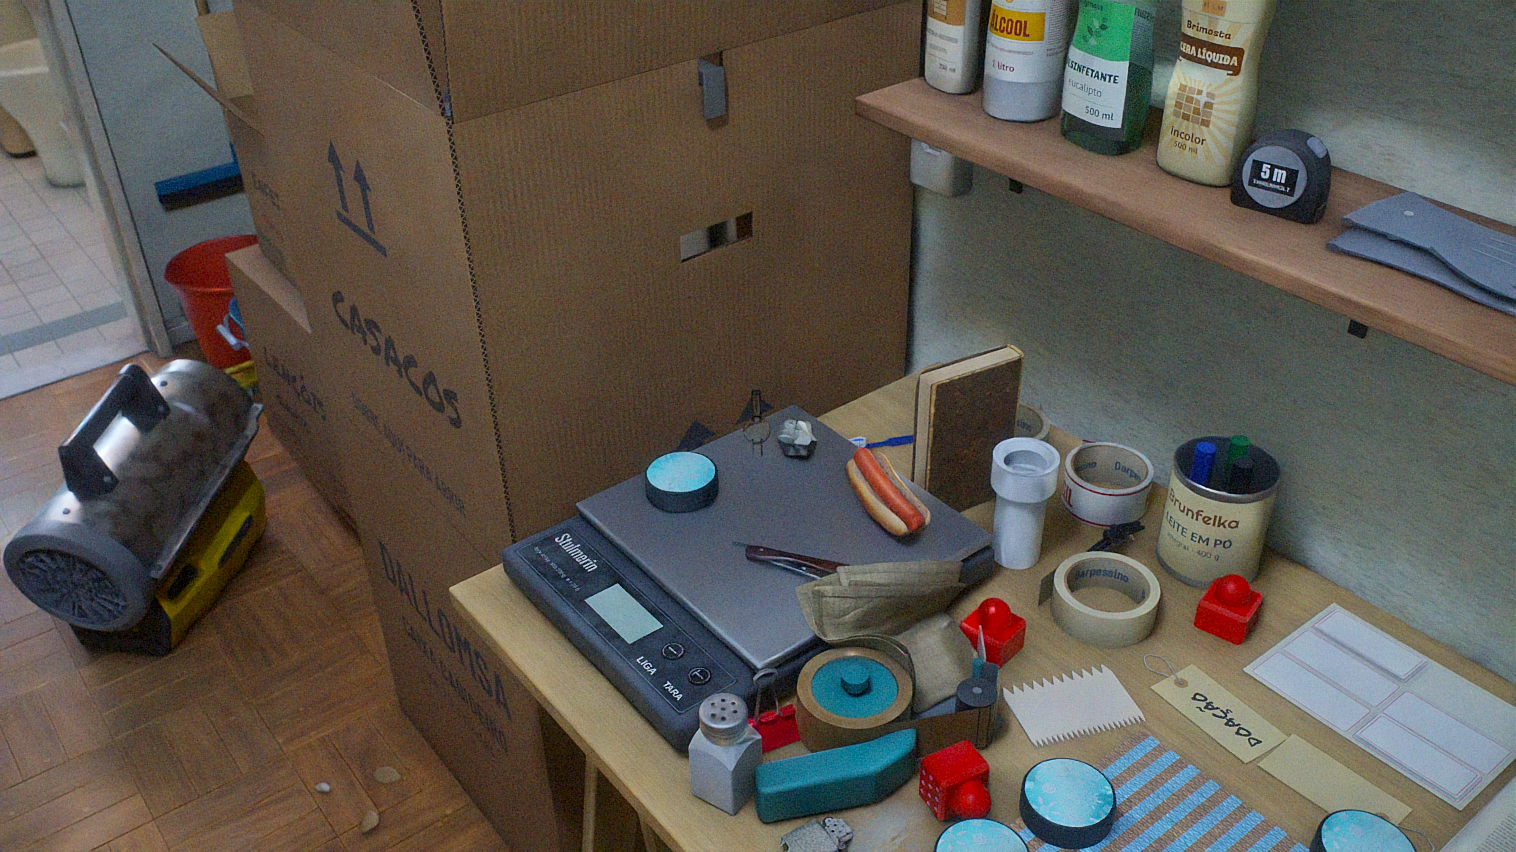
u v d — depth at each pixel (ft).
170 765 7.054
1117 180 3.915
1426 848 3.515
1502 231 3.582
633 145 4.448
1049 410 5.365
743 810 3.672
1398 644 4.131
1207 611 4.174
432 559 5.787
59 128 13.043
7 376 10.376
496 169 4.162
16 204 13.122
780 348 5.326
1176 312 4.668
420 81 3.997
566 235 4.438
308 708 7.375
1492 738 3.819
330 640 7.828
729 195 4.807
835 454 4.735
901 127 4.403
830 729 3.702
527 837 6.205
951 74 4.482
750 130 4.735
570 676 4.117
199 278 10.415
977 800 3.528
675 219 4.699
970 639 4.113
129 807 6.826
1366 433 4.234
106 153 9.645
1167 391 4.832
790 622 4.015
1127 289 4.809
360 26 4.194
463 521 5.244
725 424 5.320
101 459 7.236
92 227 12.640
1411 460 4.141
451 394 4.815
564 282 4.517
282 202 5.638
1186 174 3.883
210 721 7.323
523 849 6.343
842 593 4.012
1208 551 4.293
